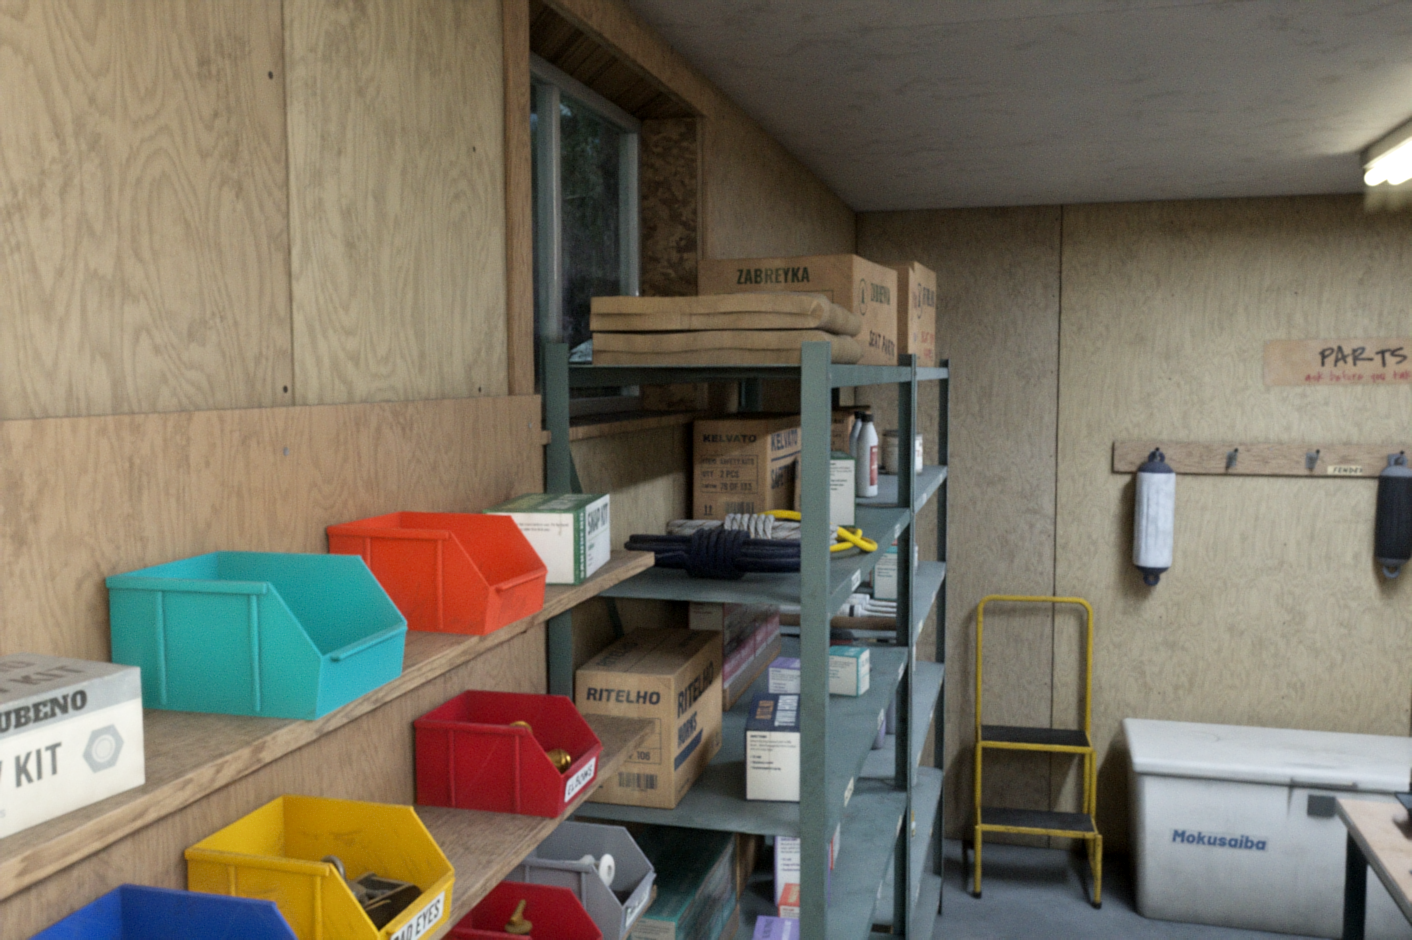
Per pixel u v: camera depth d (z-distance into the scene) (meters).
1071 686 4.506
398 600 1.116
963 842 4.641
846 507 2.367
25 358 0.811
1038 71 2.436
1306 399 4.219
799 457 2.595
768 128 3.001
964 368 4.519
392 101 1.267
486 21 1.480
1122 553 4.421
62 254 0.840
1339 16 2.061
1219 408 4.296
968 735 4.621
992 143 3.206
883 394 4.606
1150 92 2.622
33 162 0.814
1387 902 3.786
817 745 1.601
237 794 1.012
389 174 1.264
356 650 0.853
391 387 1.276
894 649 2.708
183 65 0.956
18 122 0.802
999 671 4.571
